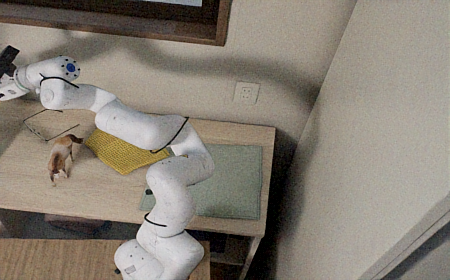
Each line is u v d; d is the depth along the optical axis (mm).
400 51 862
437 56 694
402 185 735
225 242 1887
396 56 879
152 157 1690
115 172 1658
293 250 1547
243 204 1605
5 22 1510
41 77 1250
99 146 1690
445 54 668
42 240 1567
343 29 1415
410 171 714
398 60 864
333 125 1302
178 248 1151
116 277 1505
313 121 1626
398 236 713
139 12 1526
